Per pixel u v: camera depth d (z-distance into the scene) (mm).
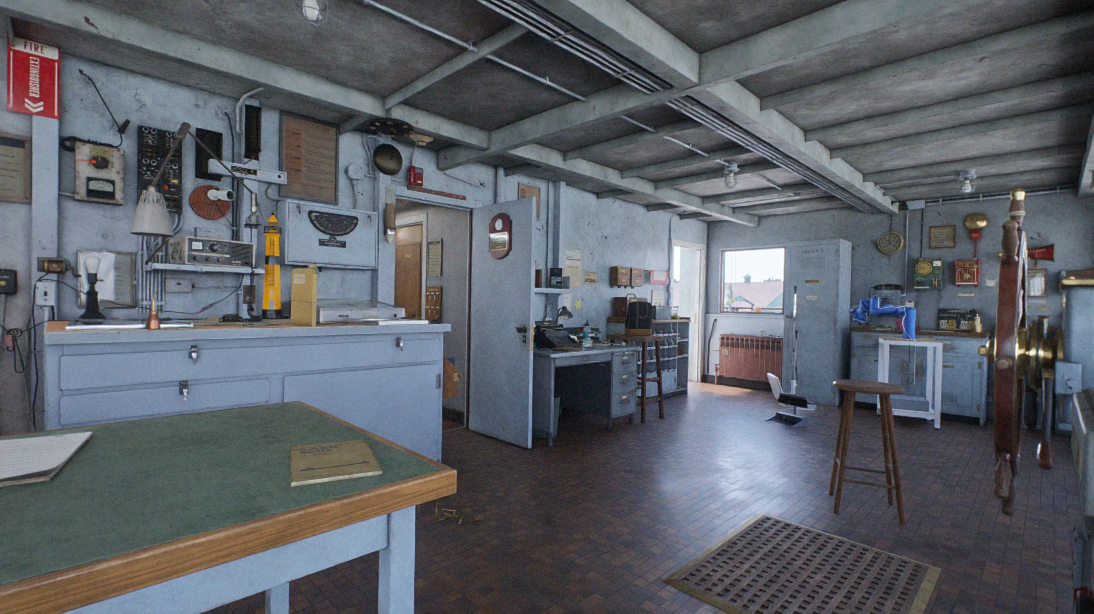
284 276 3309
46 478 738
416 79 2780
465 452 3730
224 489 718
